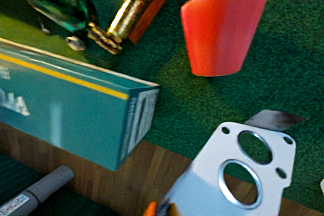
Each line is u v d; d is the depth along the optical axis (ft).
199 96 0.823
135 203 4.053
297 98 0.695
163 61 0.818
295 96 0.695
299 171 0.798
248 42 0.479
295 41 0.632
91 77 0.426
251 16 0.409
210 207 0.307
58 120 0.521
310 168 0.777
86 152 0.533
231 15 0.398
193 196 0.318
